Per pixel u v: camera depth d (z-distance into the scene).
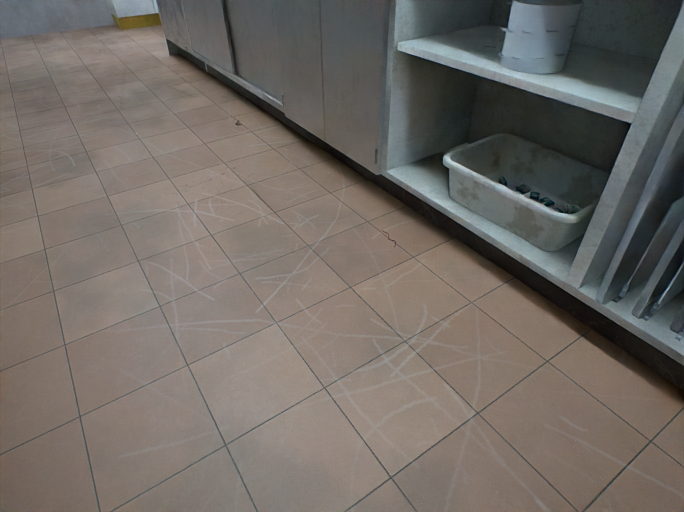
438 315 0.958
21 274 1.094
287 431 0.751
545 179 1.102
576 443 0.725
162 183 1.448
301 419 0.769
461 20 1.101
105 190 1.418
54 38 3.183
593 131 1.031
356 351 0.884
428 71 1.128
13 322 0.965
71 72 2.488
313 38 1.265
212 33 1.993
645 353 0.837
